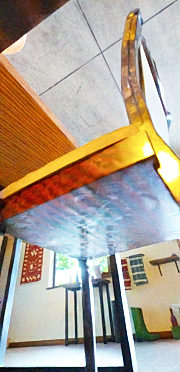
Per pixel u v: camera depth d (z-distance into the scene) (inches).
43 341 129.47
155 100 24.38
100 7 77.96
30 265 169.26
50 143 27.74
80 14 79.24
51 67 94.26
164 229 20.74
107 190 14.12
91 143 14.88
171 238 23.10
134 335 105.29
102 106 112.70
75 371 28.03
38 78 97.88
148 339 91.64
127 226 19.44
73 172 14.81
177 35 87.43
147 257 122.94
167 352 51.93
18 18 6.13
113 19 81.28
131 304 114.09
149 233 21.34
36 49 87.87
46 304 142.87
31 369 31.37
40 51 88.60
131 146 12.89
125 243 23.35
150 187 14.20
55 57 90.96
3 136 26.19
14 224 17.35
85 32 84.15
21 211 15.88
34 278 160.00
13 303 158.90
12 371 32.82
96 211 16.51
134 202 15.76
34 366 31.46
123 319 28.25
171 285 108.62
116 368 25.77
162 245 121.96
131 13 22.31
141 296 113.52
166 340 88.58
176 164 11.26
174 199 10.27
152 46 90.19
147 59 25.05
